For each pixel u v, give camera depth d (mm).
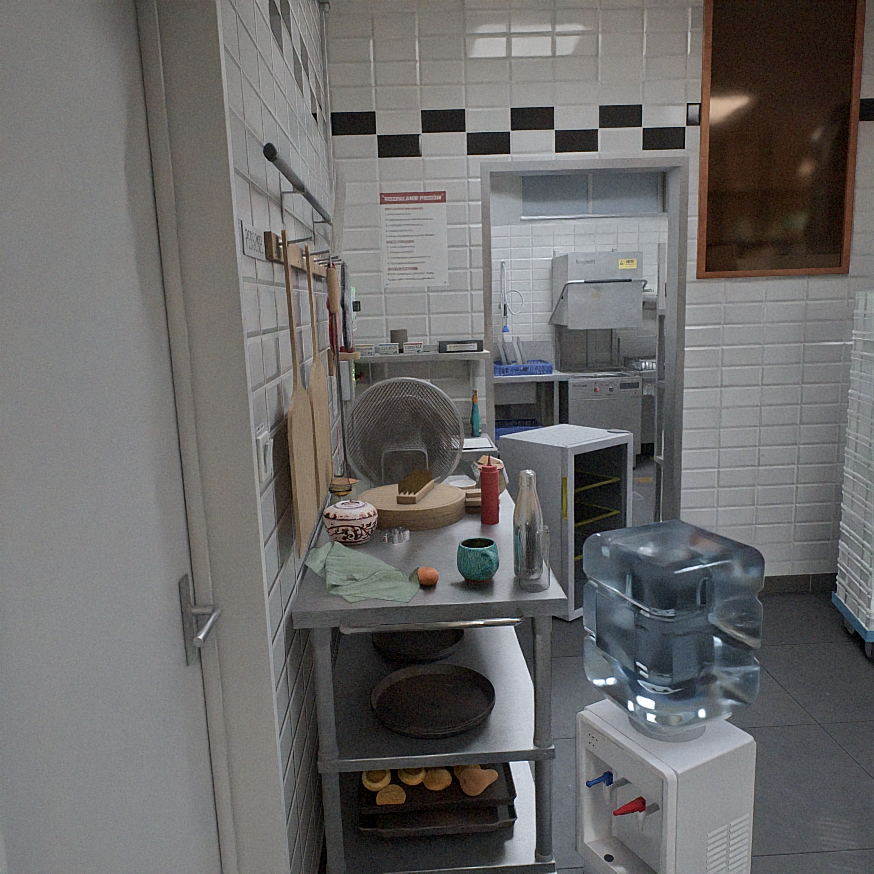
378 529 2155
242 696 1366
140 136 1142
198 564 1305
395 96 3286
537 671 1689
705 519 3703
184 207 1209
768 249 3471
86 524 895
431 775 1956
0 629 700
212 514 1302
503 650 2203
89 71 961
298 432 1638
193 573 1307
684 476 3658
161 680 1132
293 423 1563
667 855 1298
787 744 2528
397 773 2024
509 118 3324
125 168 1073
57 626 812
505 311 6624
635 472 6500
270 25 1753
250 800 1404
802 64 3331
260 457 1387
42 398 800
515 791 1892
